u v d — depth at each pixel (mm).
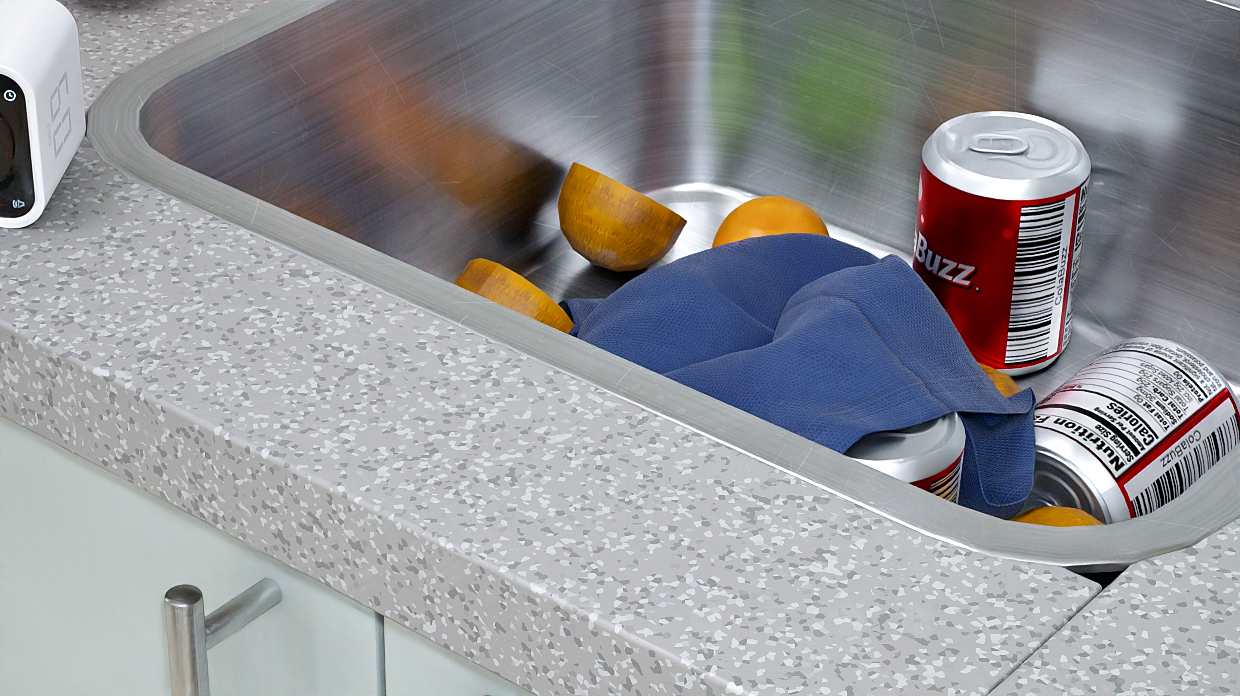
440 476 844
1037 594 802
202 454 871
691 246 1271
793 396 998
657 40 1276
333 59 1119
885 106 1243
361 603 853
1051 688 767
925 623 789
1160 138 1163
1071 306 1185
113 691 1024
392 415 870
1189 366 1074
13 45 940
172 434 877
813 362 1005
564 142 1252
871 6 1229
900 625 788
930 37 1216
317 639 933
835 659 775
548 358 897
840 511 833
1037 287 1160
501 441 860
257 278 936
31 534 1015
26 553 1023
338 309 921
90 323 911
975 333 1170
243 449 857
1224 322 1174
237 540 939
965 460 1019
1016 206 1138
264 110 1097
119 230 960
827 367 1004
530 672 815
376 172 1159
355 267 941
